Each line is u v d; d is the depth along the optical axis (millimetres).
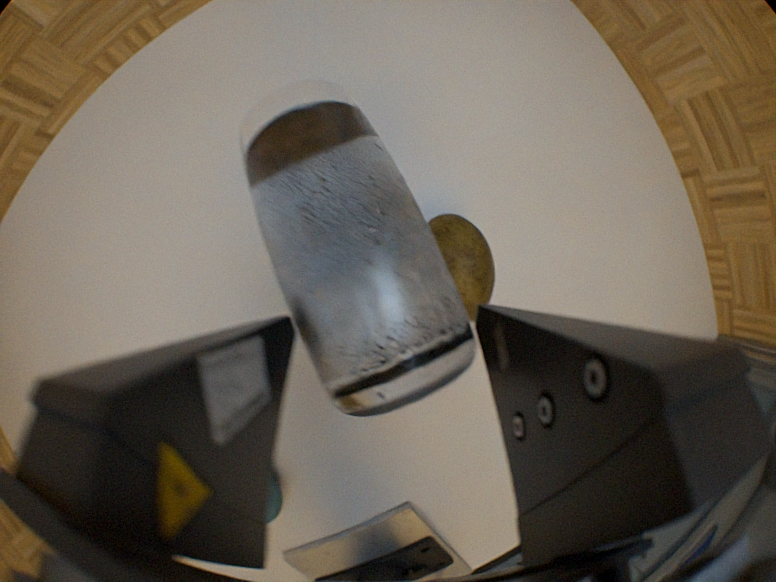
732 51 117
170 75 260
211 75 268
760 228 221
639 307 350
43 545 211
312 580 337
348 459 331
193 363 54
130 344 293
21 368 269
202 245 292
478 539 366
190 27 251
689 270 358
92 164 260
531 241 324
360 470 334
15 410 270
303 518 336
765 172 173
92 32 155
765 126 136
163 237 285
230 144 282
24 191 241
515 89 303
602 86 312
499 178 313
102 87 244
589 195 325
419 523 338
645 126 325
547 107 309
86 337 284
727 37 109
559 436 54
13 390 268
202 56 262
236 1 254
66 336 279
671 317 361
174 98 266
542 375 64
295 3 264
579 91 310
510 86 302
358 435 329
